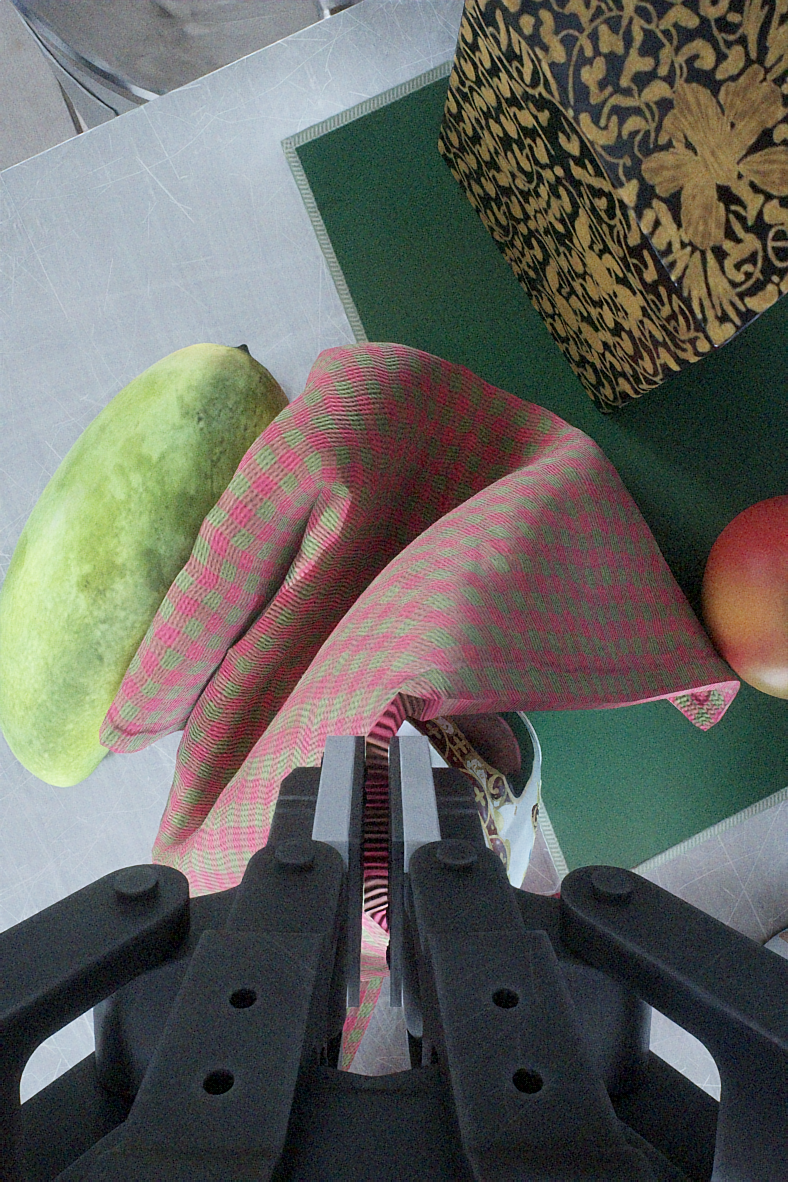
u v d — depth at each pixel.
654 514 0.319
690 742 0.321
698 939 0.092
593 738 0.319
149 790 0.316
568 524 0.253
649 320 0.240
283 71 0.316
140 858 0.316
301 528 0.268
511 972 0.079
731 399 0.320
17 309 0.313
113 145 0.313
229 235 0.316
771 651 0.270
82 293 0.313
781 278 0.217
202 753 0.280
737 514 0.321
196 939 0.100
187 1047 0.070
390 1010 0.321
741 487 0.321
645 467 0.319
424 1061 0.087
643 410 0.319
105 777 0.315
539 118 0.231
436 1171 0.066
